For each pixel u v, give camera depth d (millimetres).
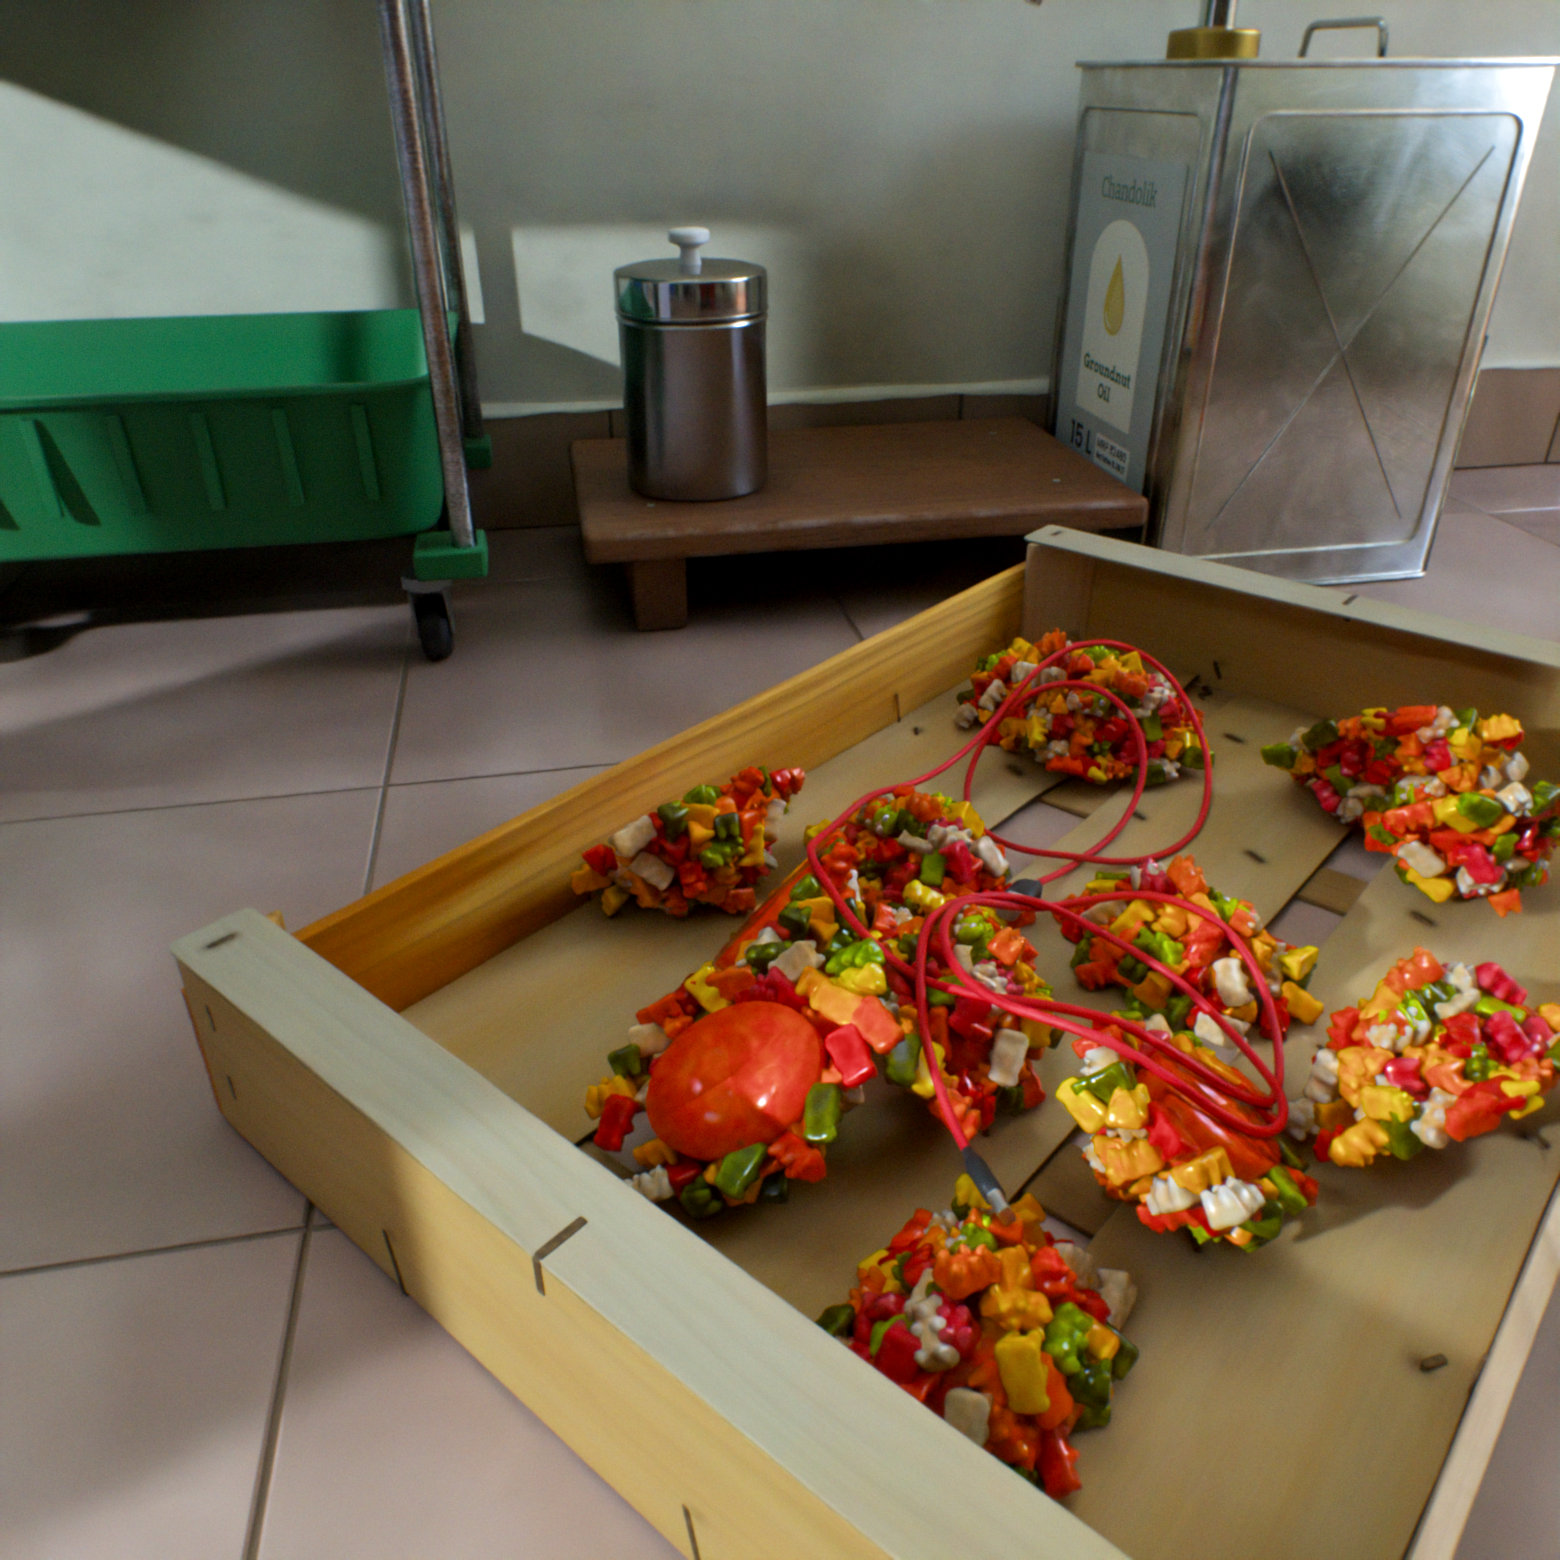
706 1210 402
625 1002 515
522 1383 357
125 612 905
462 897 517
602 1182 335
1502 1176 433
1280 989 503
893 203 1005
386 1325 390
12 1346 383
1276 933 566
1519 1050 409
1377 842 577
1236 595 750
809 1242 410
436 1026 502
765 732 643
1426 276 843
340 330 943
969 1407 329
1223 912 508
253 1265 409
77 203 896
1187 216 815
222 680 804
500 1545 331
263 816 656
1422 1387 364
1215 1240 393
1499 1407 302
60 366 916
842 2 929
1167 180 835
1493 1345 353
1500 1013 416
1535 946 547
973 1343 336
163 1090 480
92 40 852
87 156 884
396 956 500
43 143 875
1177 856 516
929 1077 418
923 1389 334
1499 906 542
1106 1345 351
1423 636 662
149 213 908
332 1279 405
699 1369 287
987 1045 445
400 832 643
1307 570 939
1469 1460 290
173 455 727
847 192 995
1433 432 902
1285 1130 443
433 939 512
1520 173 820
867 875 567
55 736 736
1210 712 754
